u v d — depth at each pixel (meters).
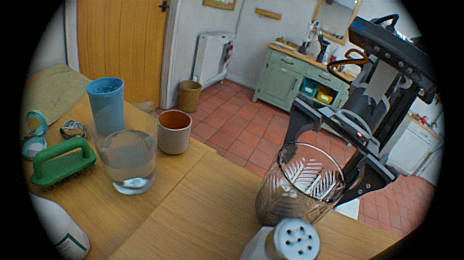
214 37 1.860
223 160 0.296
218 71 2.364
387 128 0.468
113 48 1.060
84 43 0.835
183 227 0.193
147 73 1.502
